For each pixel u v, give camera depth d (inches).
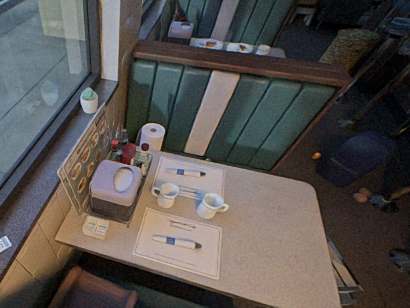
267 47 68.75
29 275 32.88
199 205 38.04
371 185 81.25
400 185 81.29
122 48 45.59
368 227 71.51
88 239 35.94
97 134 36.09
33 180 32.12
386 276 62.73
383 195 75.56
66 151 35.55
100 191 31.41
